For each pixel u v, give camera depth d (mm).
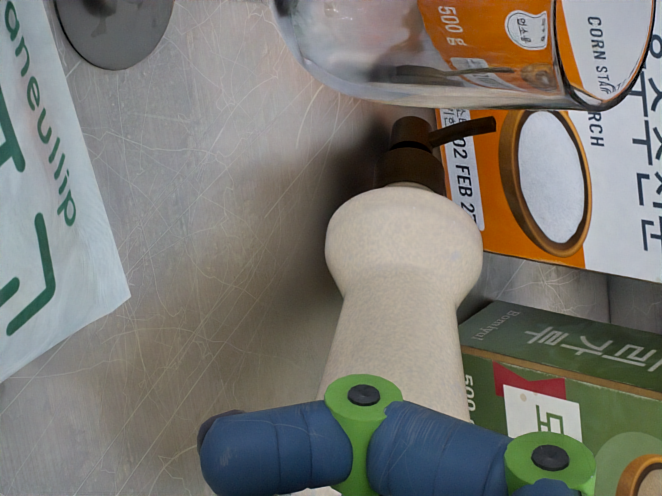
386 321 621
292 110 659
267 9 642
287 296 669
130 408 611
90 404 596
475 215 730
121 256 599
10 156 509
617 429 684
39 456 581
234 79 632
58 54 567
